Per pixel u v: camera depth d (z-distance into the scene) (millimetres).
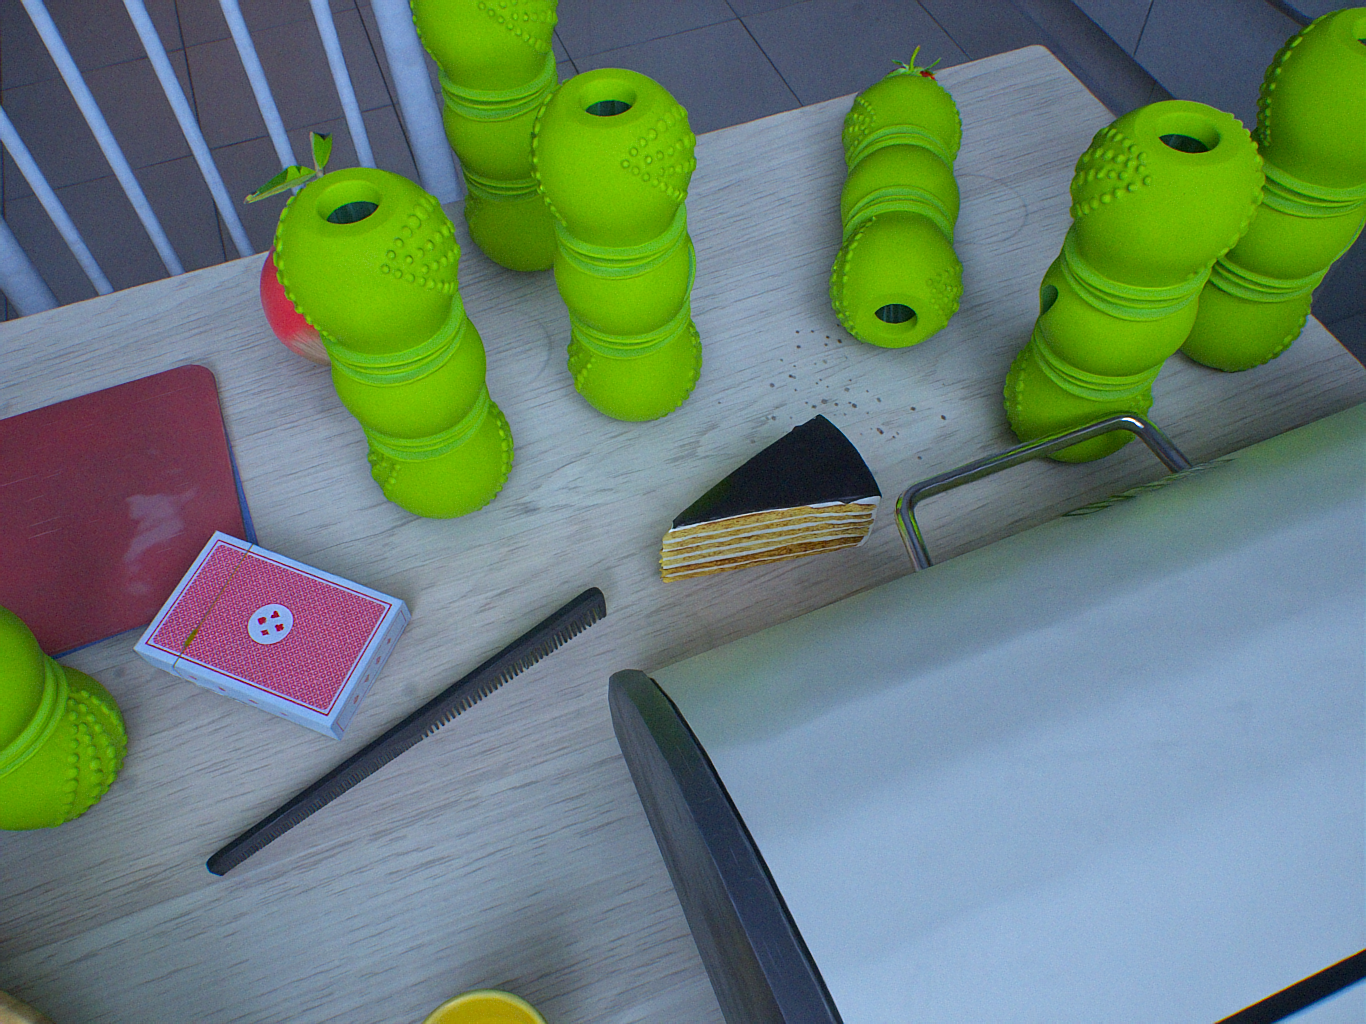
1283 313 481
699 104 1854
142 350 552
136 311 568
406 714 434
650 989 373
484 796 414
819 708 269
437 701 414
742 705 281
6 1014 299
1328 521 291
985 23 1961
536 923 386
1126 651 263
